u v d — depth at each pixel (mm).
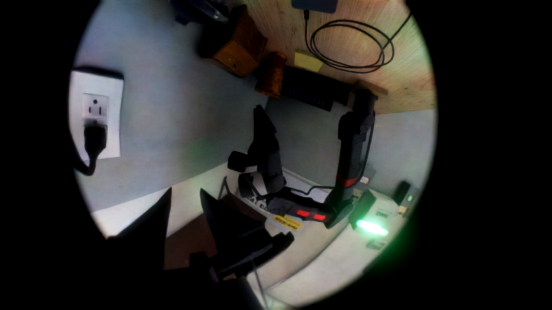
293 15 150
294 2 99
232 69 237
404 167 322
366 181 395
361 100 234
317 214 258
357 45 137
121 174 138
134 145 160
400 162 341
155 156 209
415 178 266
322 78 319
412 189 240
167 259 195
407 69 95
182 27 175
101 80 70
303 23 159
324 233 501
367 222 316
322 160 571
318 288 395
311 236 536
